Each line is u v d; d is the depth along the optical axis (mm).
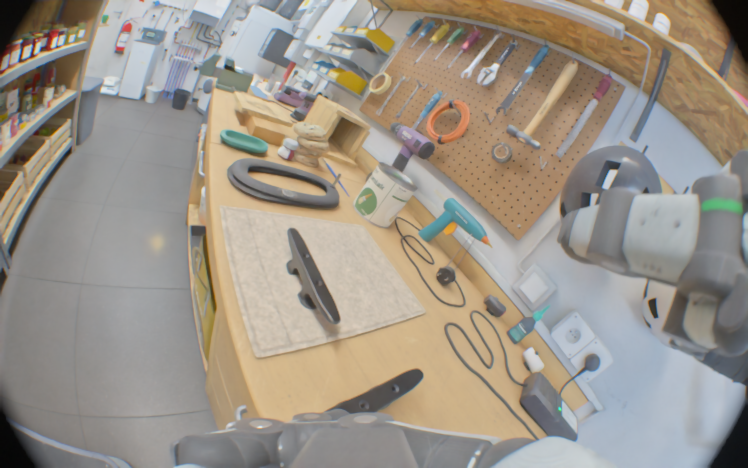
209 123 513
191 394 649
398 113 811
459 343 378
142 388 522
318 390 196
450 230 616
